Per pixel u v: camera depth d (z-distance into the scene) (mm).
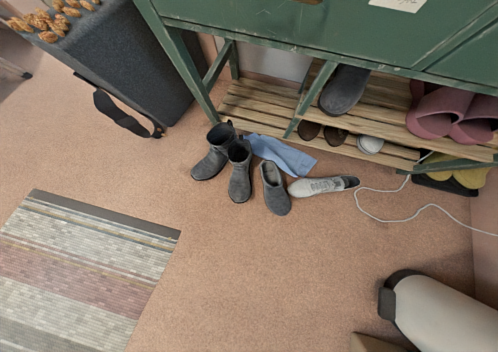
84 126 534
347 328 387
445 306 307
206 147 522
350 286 414
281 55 443
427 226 464
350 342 379
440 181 470
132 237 432
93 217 445
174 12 175
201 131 539
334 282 416
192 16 174
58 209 449
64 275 402
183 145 522
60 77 592
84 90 578
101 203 461
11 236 426
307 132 445
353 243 445
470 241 455
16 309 379
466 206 485
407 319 340
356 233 453
